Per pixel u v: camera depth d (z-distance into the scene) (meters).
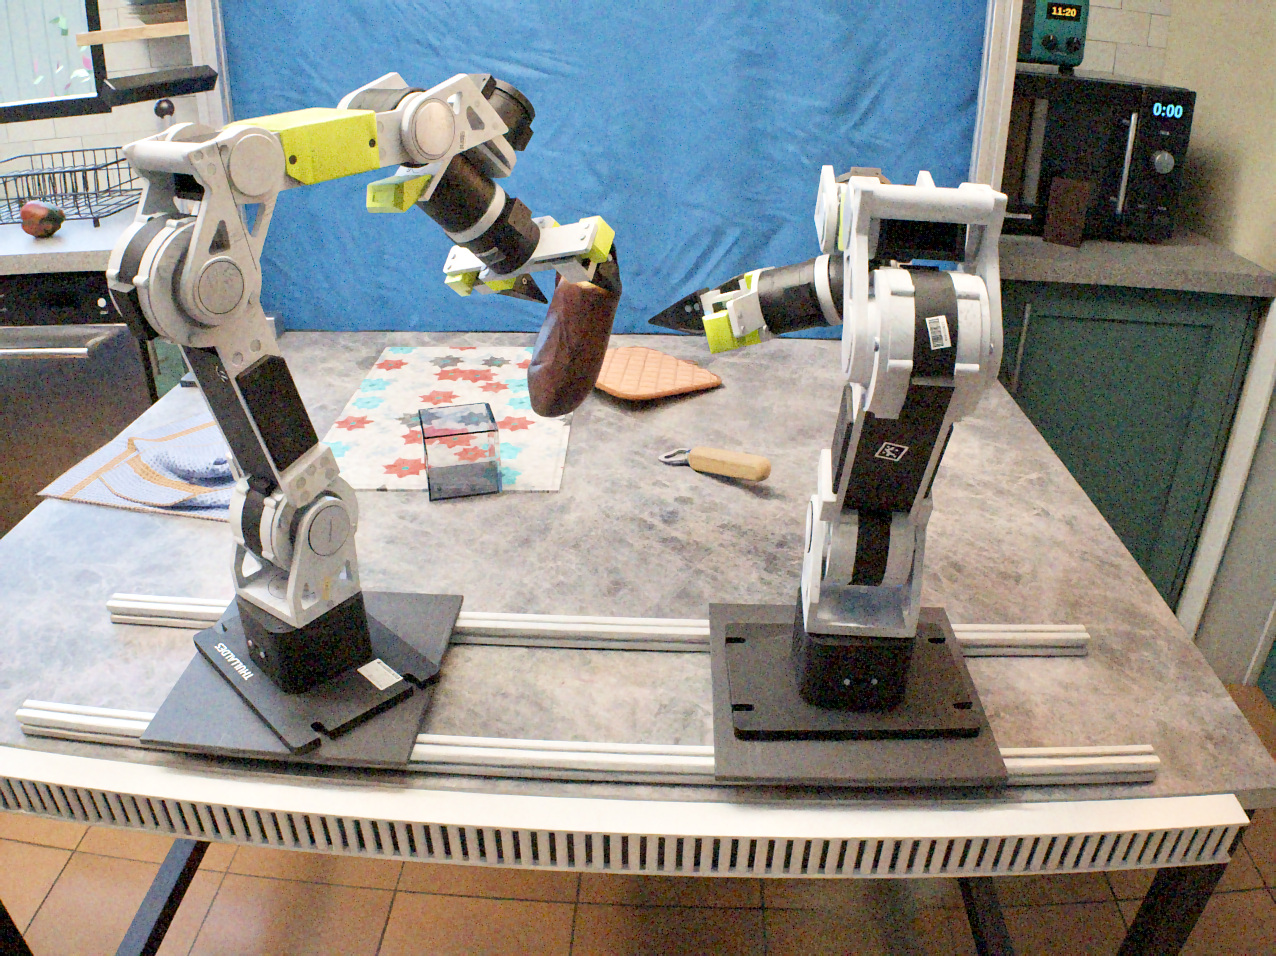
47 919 1.370
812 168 1.385
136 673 0.751
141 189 2.049
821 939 1.406
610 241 0.761
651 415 1.229
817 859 0.630
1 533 1.954
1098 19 1.926
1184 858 0.630
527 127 0.760
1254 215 1.639
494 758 0.654
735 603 0.857
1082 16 1.640
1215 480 1.795
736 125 1.357
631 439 1.164
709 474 1.083
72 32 5.664
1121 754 0.649
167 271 0.513
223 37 1.308
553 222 0.781
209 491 0.993
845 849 0.629
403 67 1.337
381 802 0.642
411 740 0.657
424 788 0.655
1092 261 1.557
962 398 0.478
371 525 0.975
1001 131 1.298
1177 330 1.647
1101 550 0.936
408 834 0.640
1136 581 0.884
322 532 0.655
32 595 0.845
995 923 1.179
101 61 2.062
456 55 1.330
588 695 0.744
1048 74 1.597
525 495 1.036
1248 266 1.595
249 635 0.696
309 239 1.471
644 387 1.245
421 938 1.402
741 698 0.689
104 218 1.875
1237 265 1.596
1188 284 1.559
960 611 0.844
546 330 0.859
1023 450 1.146
